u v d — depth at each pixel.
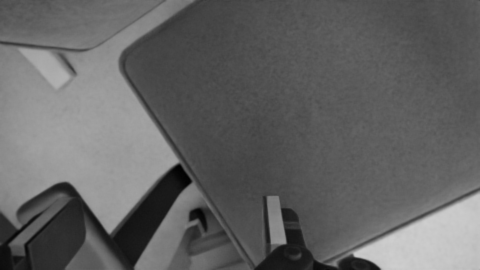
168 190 0.558
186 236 0.918
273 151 0.515
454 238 1.018
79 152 1.041
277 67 0.489
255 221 0.547
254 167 0.527
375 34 0.469
